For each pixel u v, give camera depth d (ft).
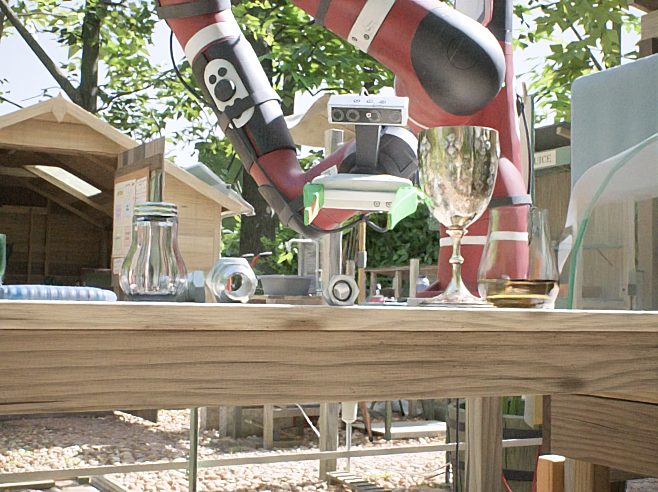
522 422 10.541
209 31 4.403
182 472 14.016
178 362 2.666
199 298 3.920
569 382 3.347
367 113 3.542
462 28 4.046
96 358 2.556
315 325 2.689
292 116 22.641
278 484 13.108
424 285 18.976
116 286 21.232
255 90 4.318
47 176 28.069
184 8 4.421
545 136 22.988
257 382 2.778
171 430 18.349
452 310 2.917
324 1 4.040
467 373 3.138
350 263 23.996
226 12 4.492
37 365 2.482
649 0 16.286
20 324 2.306
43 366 2.489
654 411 4.700
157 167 19.115
